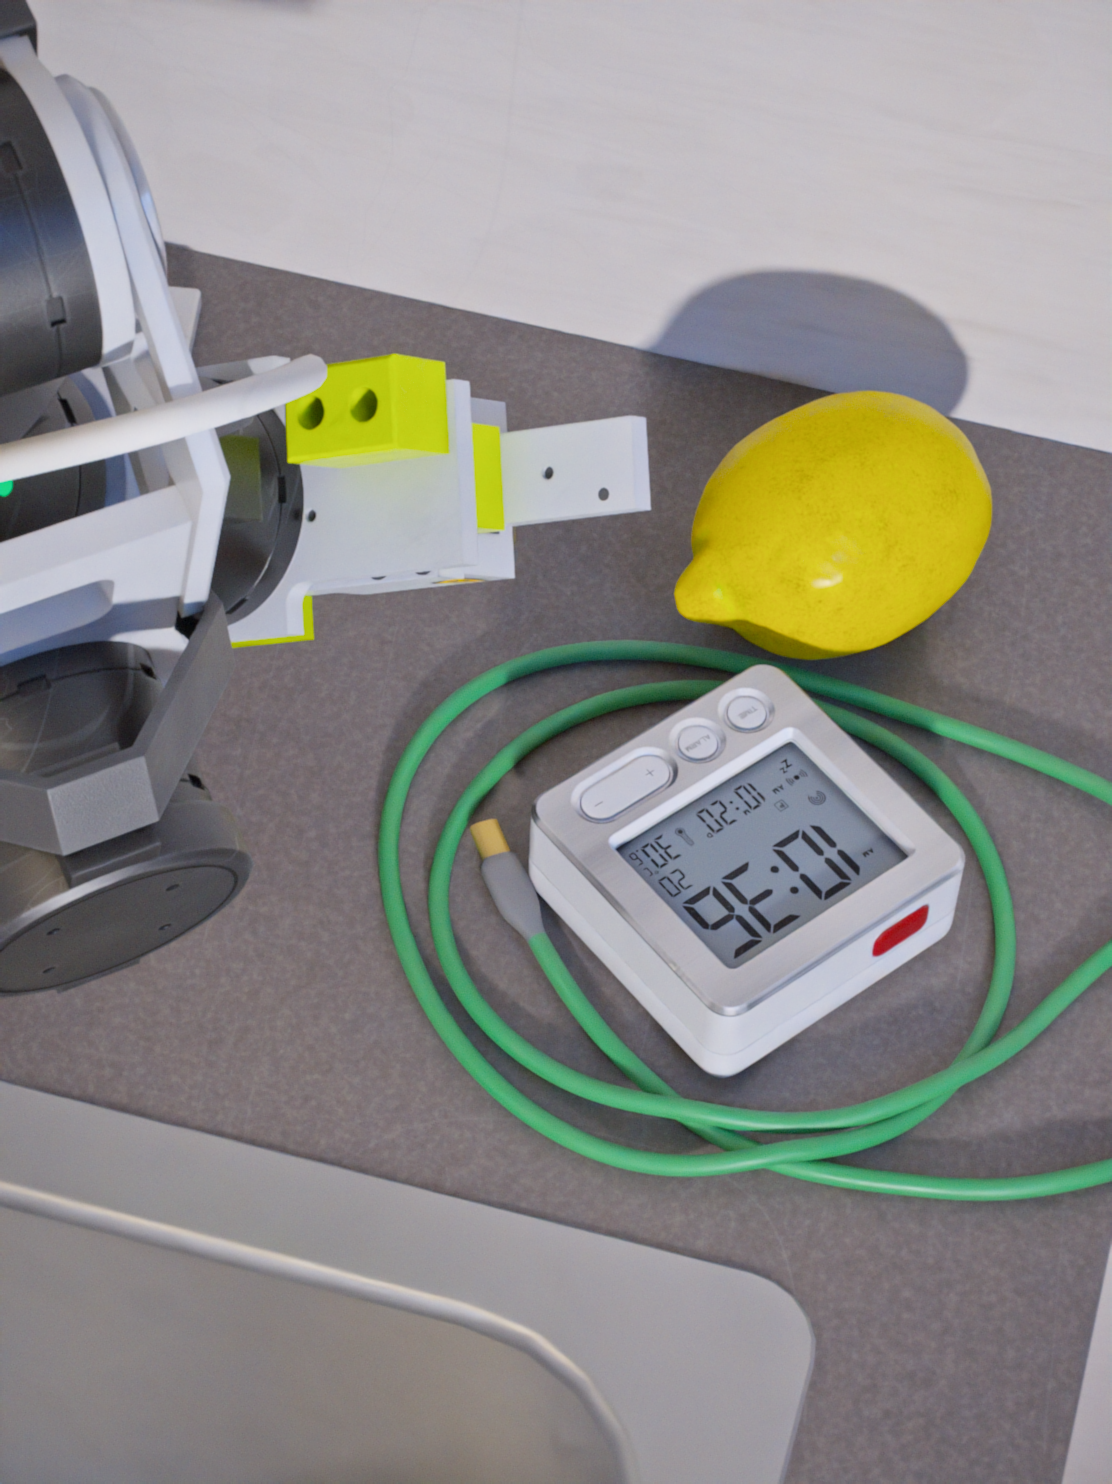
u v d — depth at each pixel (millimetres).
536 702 1084
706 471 1141
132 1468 1079
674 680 1091
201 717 704
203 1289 987
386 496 796
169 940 743
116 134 658
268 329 1173
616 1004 1020
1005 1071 1011
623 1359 952
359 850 1050
